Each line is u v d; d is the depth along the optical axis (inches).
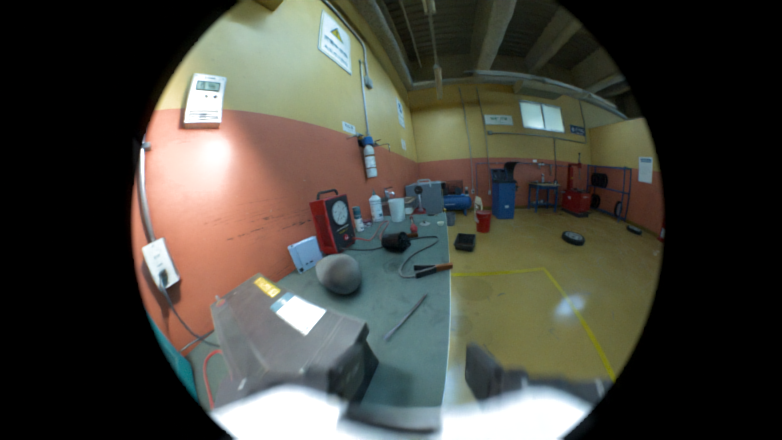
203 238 7.29
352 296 14.60
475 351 2.41
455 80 105.20
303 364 3.40
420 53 95.11
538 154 107.51
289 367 3.09
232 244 11.24
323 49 20.08
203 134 5.55
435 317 10.82
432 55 97.67
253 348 3.26
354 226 40.85
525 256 57.44
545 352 16.38
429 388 5.27
